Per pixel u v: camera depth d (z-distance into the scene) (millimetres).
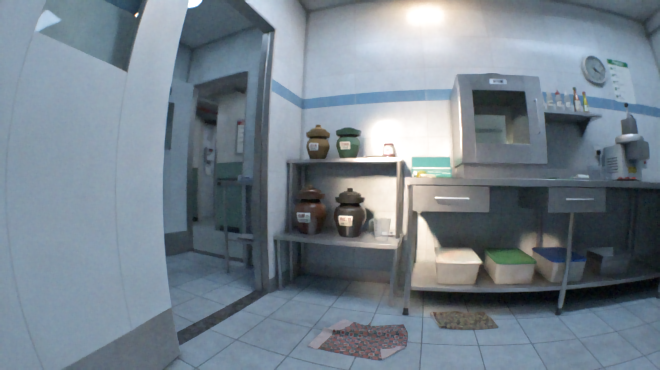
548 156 1673
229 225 4262
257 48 2516
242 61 2576
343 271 2200
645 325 688
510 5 1710
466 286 1420
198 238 3578
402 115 2055
